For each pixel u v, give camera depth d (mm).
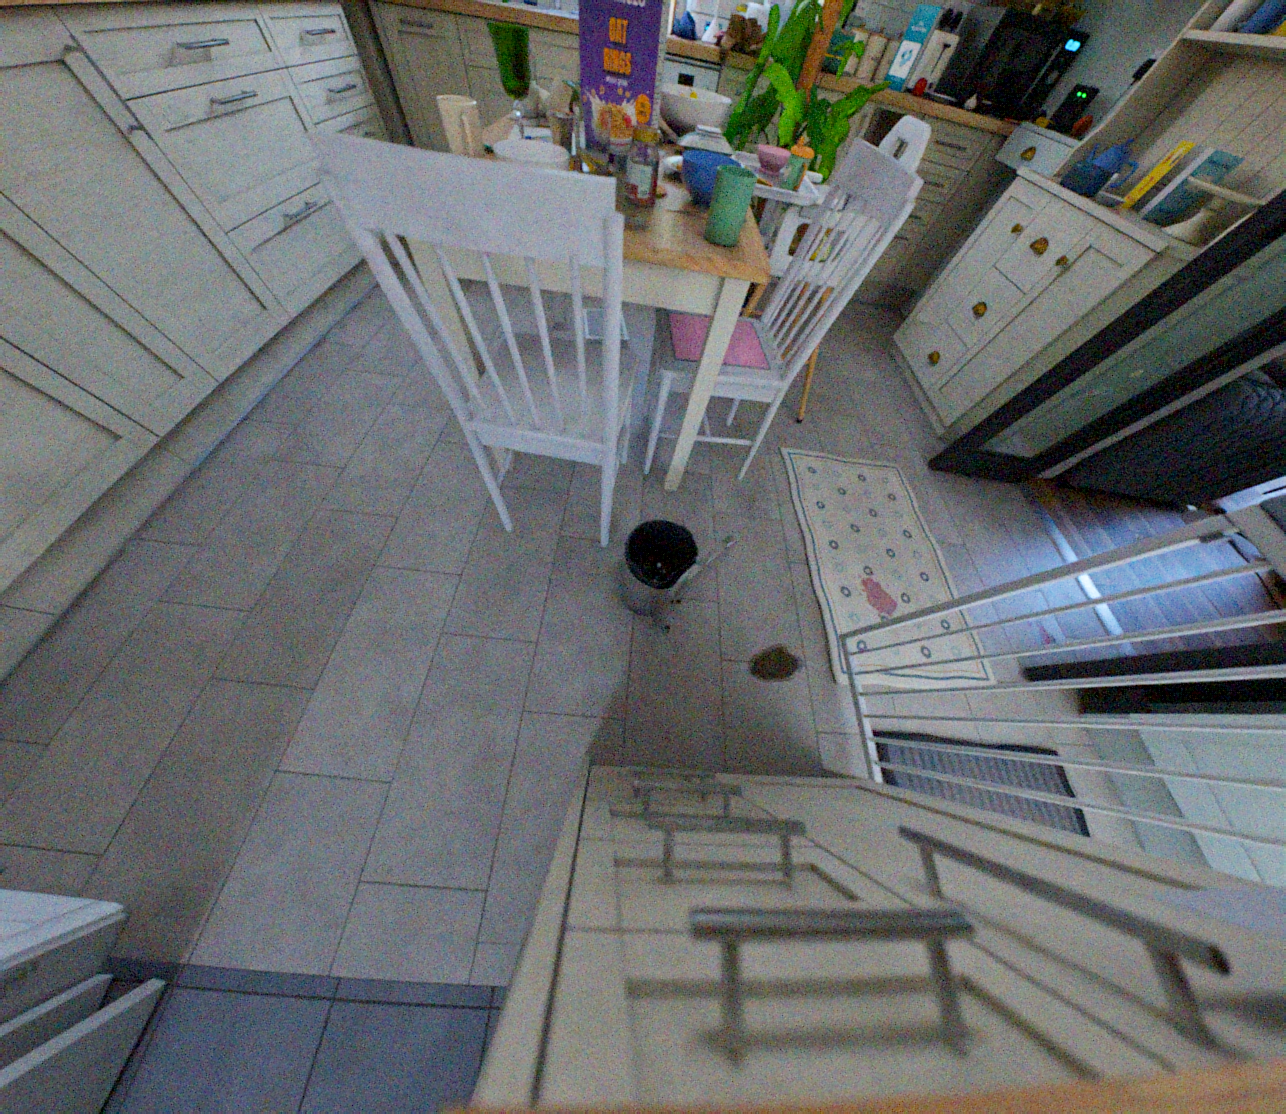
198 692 781
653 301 682
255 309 1155
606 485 837
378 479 1140
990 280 1415
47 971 490
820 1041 130
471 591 989
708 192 669
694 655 975
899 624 790
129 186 812
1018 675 1063
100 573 882
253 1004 562
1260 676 321
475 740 810
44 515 748
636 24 583
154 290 891
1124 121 1150
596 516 1169
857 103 1182
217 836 664
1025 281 1275
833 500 1334
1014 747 937
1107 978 159
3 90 615
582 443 721
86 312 776
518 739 823
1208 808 729
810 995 153
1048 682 498
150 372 908
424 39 1433
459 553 1043
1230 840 694
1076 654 1128
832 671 993
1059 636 1156
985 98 1531
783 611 1076
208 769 715
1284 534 313
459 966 621
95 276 777
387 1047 560
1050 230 1198
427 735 802
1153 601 1296
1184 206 1015
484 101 1595
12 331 672
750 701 930
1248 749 691
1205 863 749
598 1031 122
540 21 1366
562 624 974
